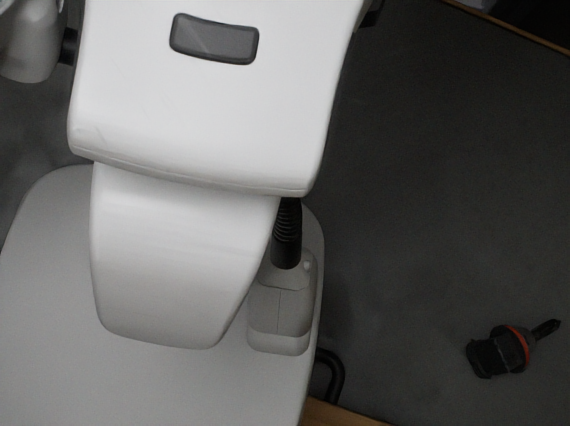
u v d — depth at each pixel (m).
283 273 0.615
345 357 0.954
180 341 0.456
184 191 0.411
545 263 0.960
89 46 0.363
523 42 0.969
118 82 0.363
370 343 0.955
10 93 0.960
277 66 0.366
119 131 0.362
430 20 0.969
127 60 0.363
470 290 0.958
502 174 0.963
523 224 0.962
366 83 0.965
